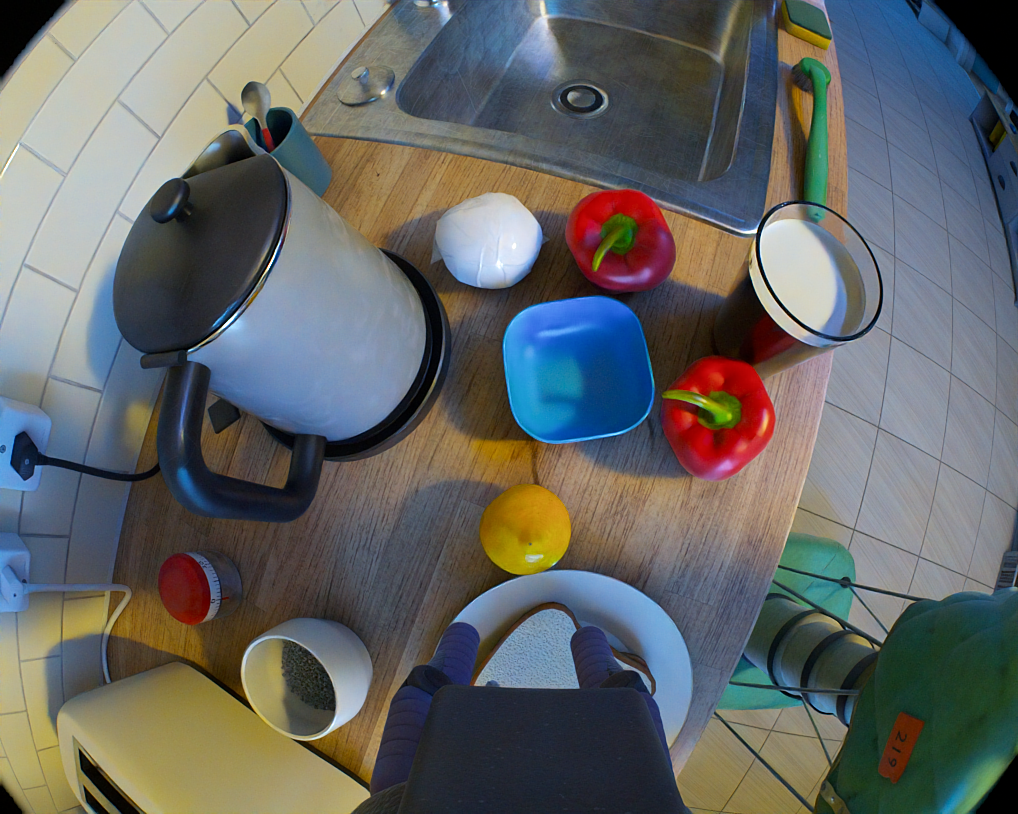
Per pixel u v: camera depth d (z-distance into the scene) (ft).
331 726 0.995
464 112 1.982
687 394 0.982
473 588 1.247
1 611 0.767
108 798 0.661
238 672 1.294
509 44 2.044
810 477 3.923
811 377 1.204
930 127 4.129
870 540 3.747
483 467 1.286
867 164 4.207
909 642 1.047
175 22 0.794
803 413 1.196
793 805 3.408
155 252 0.659
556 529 1.043
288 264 0.700
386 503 1.305
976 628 0.788
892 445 3.827
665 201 1.309
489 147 1.405
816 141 1.211
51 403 1.009
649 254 1.093
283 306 0.728
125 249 0.690
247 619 1.312
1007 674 0.538
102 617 1.370
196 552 1.245
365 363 1.004
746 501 1.188
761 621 2.959
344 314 0.875
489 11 1.734
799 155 1.292
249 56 1.163
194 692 1.135
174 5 0.737
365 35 1.594
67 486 1.137
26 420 0.846
